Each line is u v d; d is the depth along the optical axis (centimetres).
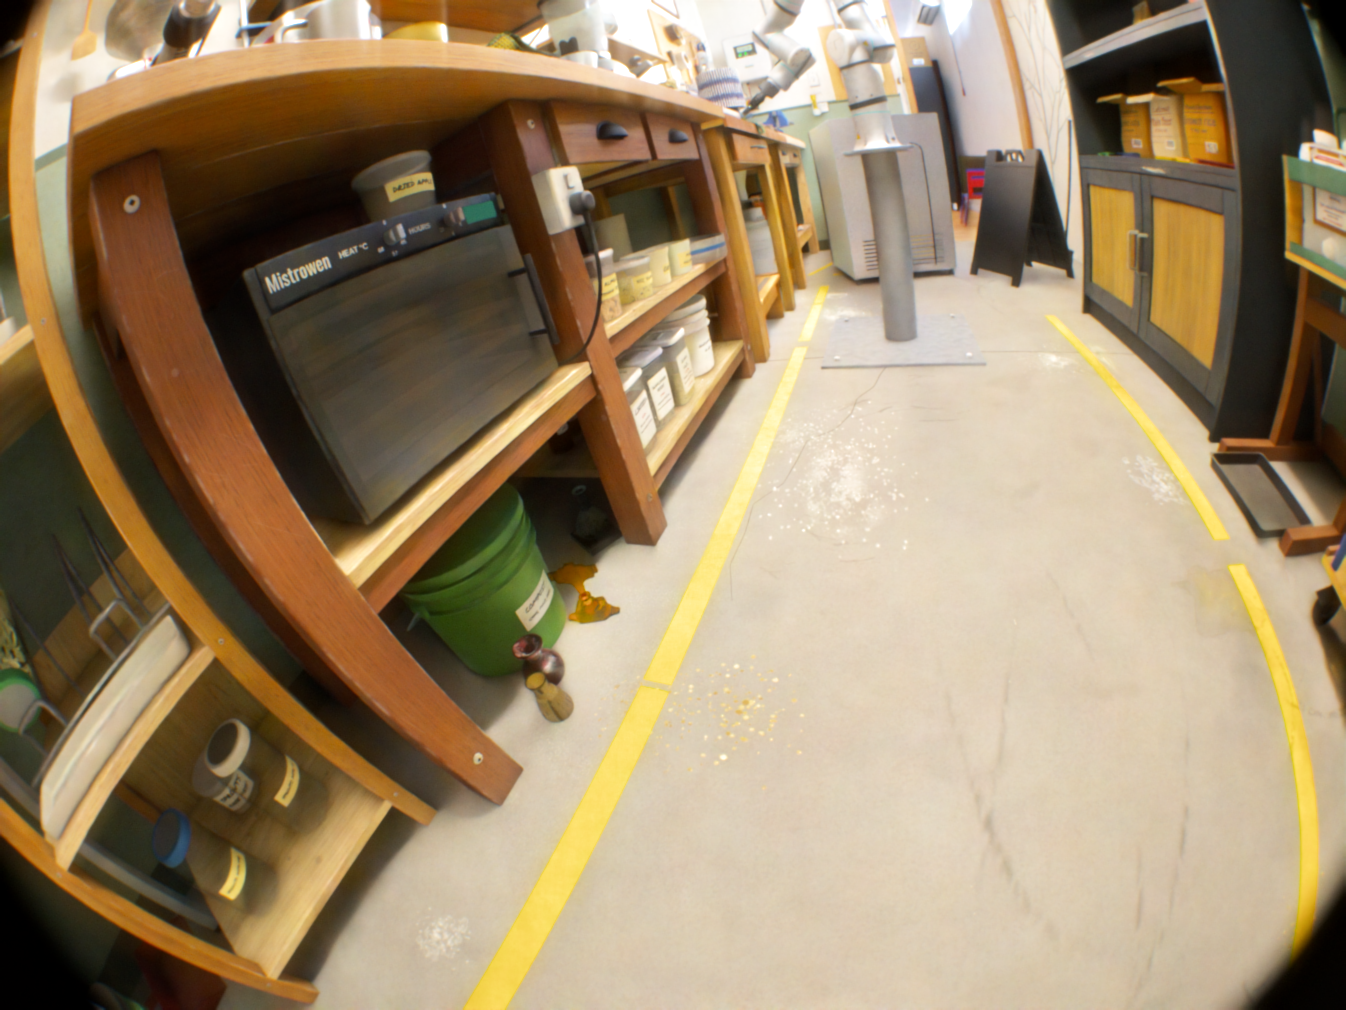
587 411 82.2
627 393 99.1
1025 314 155.5
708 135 126.9
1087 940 18.8
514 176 61.2
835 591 74.6
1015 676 51.1
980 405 109.4
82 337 32.3
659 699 65.5
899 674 58.3
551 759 59.7
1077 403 97.8
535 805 53.5
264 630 65.2
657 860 44.6
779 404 136.2
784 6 112.0
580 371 74.2
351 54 25.7
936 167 192.8
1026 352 128.1
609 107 75.0
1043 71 172.1
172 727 42.3
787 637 69.6
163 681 25.4
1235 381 57.5
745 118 151.5
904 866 36.5
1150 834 24.4
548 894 41.9
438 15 80.2
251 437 30.1
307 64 22.3
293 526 33.7
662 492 112.4
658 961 33.3
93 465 20.3
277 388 36.6
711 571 86.2
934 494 87.1
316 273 36.3
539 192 61.3
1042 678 49.0
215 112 18.8
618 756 58.5
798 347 172.5
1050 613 56.6
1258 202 34.8
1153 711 36.5
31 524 24.1
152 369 21.2
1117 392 96.2
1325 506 35.1
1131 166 79.6
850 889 36.3
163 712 23.7
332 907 37.5
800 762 51.9
